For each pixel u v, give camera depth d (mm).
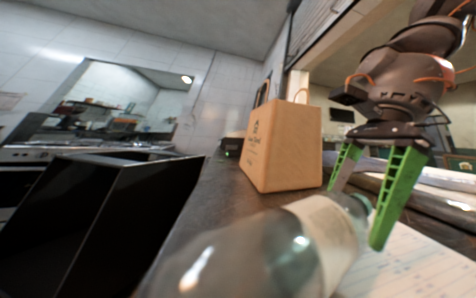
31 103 1569
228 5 1693
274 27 1992
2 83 1540
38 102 1591
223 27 2052
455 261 134
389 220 123
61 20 1920
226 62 2641
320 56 935
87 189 913
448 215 199
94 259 574
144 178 735
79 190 883
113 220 626
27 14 1809
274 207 214
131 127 3589
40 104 1592
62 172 826
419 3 407
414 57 241
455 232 180
